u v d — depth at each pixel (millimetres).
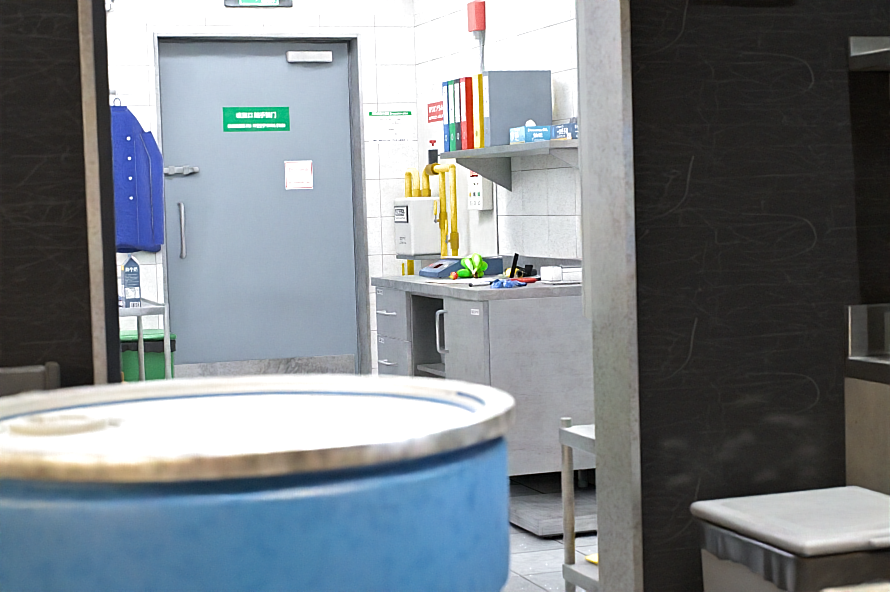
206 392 1920
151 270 8231
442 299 6980
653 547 3043
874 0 3149
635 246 3002
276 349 8606
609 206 3047
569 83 6715
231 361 8528
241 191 8506
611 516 3106
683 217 3032
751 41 3063
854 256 3160
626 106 2977
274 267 8583
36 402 1809
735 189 3066
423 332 6959
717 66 3042
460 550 1491
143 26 8163
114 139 8090
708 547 2915
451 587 1480
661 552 3049
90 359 2681
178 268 8414
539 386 6117
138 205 8137
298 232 8617
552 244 6970
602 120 3059
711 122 3043
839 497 2943
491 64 7564
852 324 3142
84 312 2675
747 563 2786
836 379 3159
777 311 3108
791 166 3104
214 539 1359
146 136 8136
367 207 8594
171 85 8360
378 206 8614
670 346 3036
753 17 3062
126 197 8125
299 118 8591
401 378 1879
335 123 8658
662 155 3012
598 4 3051
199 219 8439
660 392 3033
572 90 6690
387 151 8617
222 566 1361
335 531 1391
